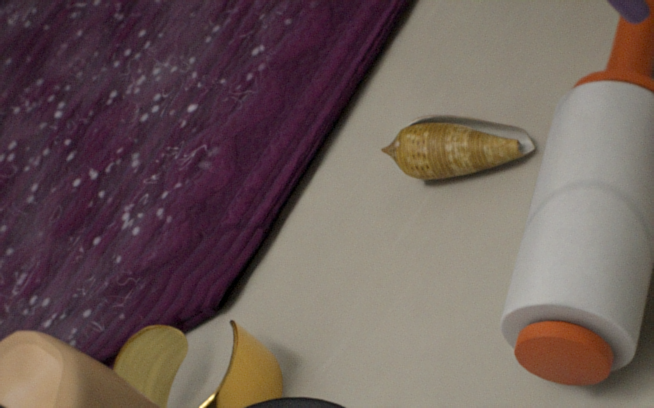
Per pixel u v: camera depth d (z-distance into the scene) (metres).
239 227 0.683
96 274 0.717
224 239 0.683
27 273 0.749
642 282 0.524
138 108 0.767
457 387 0.583
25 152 0.804
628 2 0.345
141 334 0.640
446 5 0.698
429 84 0.678
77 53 0.824
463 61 0.673
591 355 0.513
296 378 0.633
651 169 0.540
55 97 0.815
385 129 0.679
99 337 0.690
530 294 0.515
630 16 0.349
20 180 0.794
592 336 0.511
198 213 0.699
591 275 0.512
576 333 0.509
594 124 0.544
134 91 0.776
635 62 0.575
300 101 0.701
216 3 0.775
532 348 0.520
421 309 0.613
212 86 0.741
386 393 0.602
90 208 0.747
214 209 0.695
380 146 0.675
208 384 0.660
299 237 0.675
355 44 0.703
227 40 0.753
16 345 0.244
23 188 0.788
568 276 0.512
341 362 0.623
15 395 0.238
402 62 0.695
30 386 0.237
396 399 0.597
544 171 0.550
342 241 0.658
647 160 0.539
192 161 0.719
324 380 0.624
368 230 0.653
